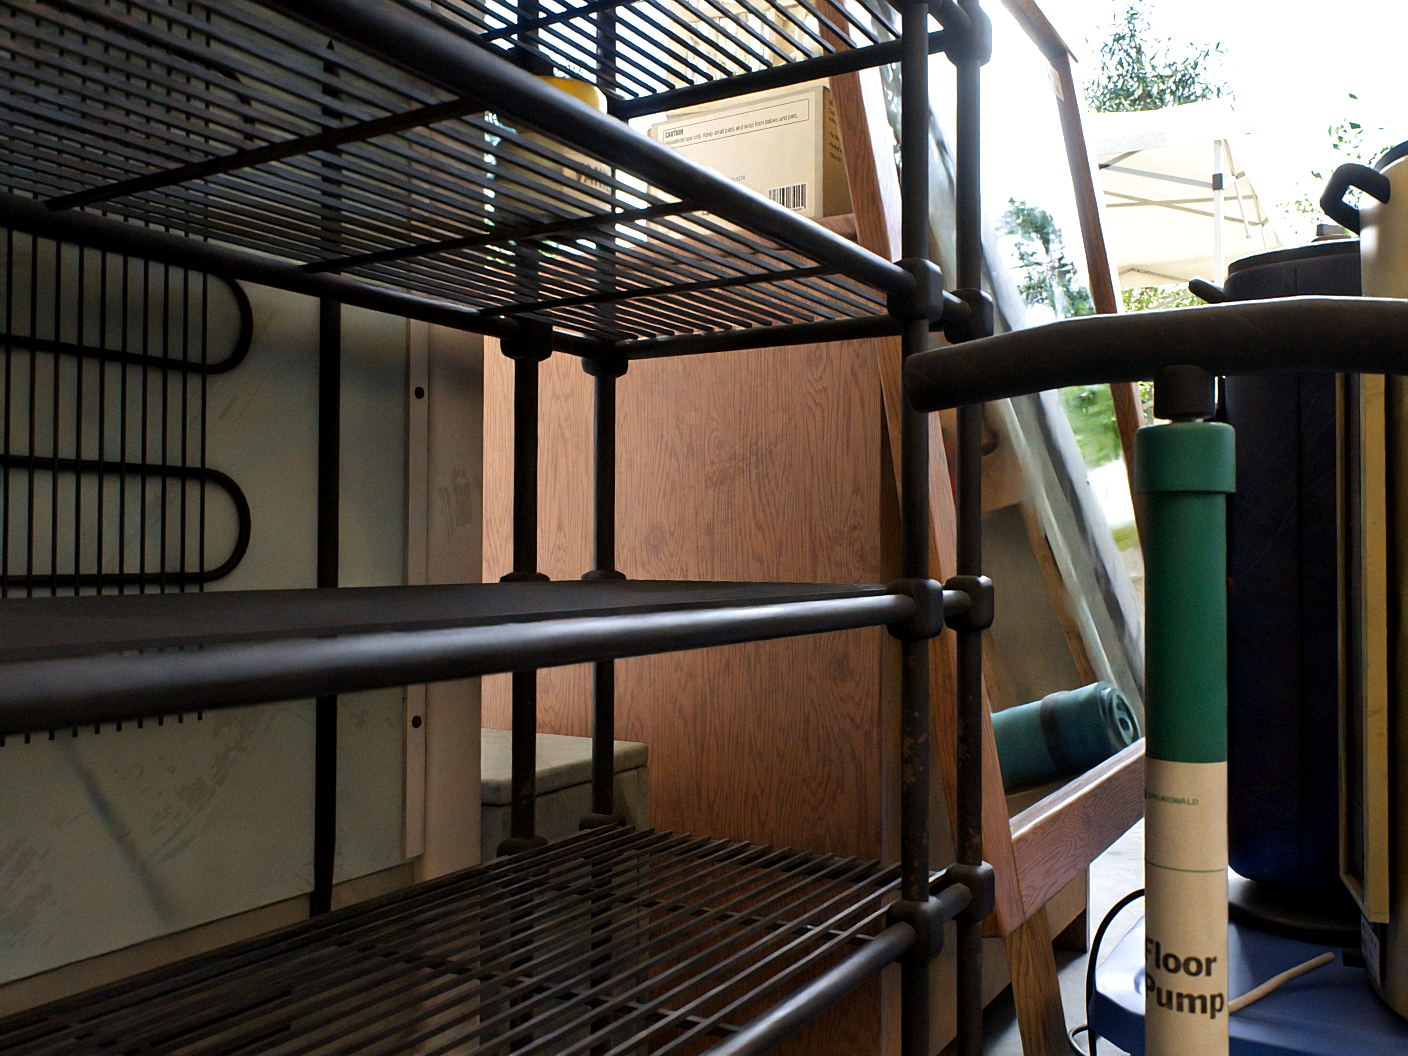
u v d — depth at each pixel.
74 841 0.595
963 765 0.749
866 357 1.056
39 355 0.582
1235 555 1.051
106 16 0.351
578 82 0.584
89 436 0.603
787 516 1.092
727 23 1.675
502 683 1.255
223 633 0.310
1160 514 0.536
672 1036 1.142
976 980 0.746
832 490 1.070
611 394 0.896
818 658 1.073
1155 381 0.545
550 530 1.227
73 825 0.594
